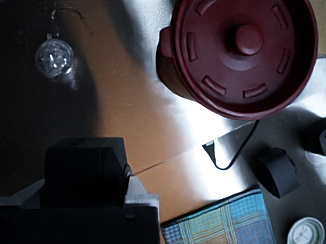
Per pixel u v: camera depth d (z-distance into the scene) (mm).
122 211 197
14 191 465
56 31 454
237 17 340
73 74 464
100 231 175
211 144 579
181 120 501
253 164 693
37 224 181
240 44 321
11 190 464
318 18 406
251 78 350
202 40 336
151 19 477
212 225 674
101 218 189
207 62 339
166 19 482
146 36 479
